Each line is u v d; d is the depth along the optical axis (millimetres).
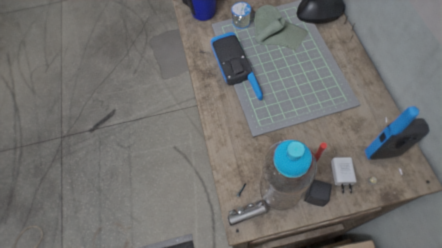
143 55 1678
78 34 1774
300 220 533
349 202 541
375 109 616
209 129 620
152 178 1370
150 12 1815
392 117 606
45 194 1370
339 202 542
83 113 1540
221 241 1237
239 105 640
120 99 1563
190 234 1253
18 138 1502
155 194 1337
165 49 1687
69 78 1641
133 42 1723
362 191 548
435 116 526
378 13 613
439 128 524
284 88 647
